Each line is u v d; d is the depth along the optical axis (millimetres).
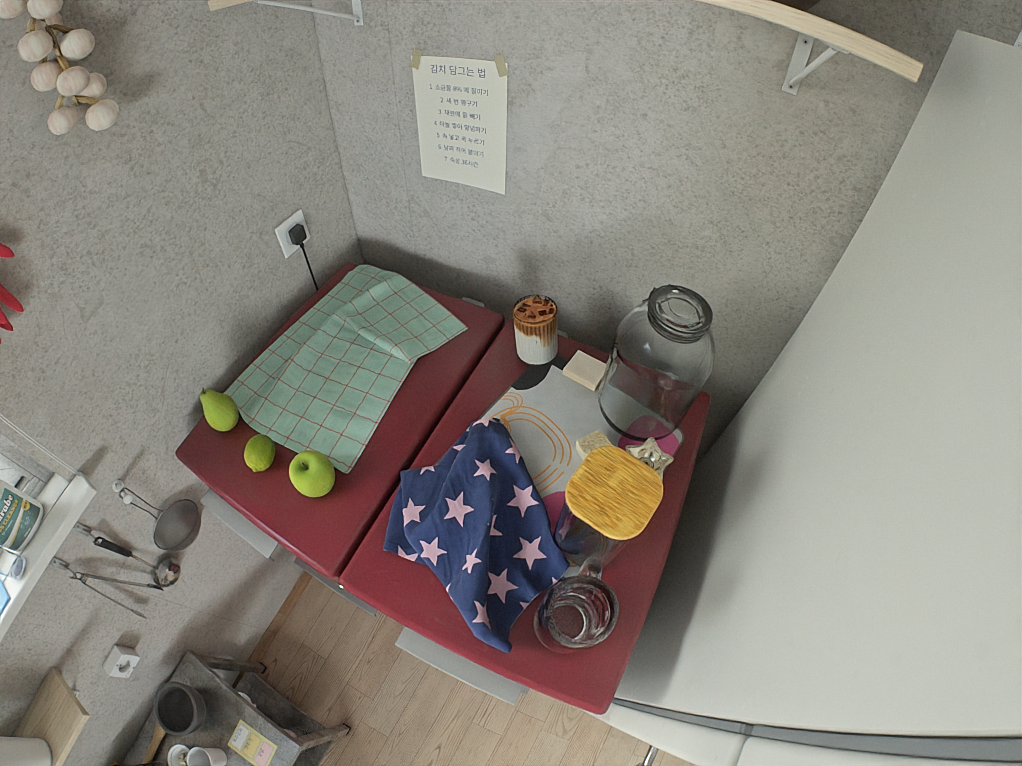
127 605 693
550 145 711
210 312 763
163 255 609
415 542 636
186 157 568
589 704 519
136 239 544
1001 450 174
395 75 705
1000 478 168
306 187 876
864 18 332
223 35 504
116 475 632
